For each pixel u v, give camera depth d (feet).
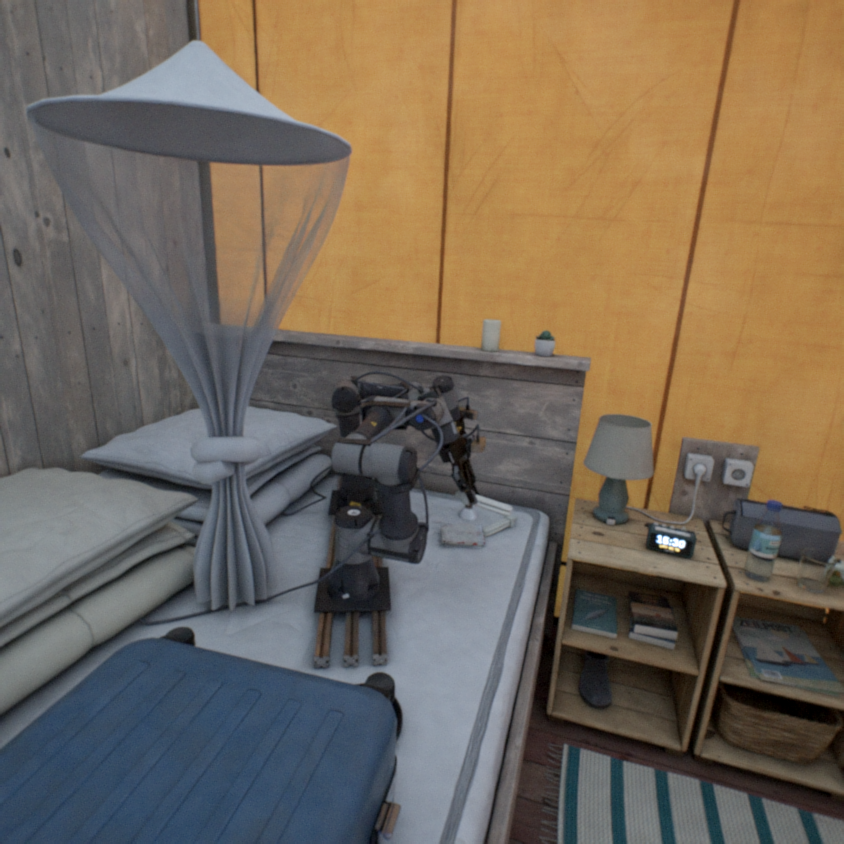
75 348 5.489
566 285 5.927
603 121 5.392
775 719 4.952
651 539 5.083
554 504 6.302
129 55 5.641
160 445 5.233
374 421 4.072
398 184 6.193
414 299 6.503
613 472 5.313
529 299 6.085
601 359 6.033
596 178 5.548
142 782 2.000
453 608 4.428
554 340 5.717
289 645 3.927
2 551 3.281
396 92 5.926
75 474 4.431
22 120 4.726
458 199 6.038
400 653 3.889
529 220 5.859
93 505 3.900
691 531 5.062
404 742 3.185
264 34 6.192
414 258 6.371
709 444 5.642
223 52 6.385
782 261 5.252
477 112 5.736
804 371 5.444
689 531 5.061
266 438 5.630
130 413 6.255
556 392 5.946
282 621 4.169
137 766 2.048
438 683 3.625
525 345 6.239
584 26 5.229
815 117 4.887
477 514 6.078
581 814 4.652
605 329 5.934
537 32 5.367
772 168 5.086
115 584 3.956
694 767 5.159
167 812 1.886
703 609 5.111
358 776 2.077
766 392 5.602
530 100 5.546
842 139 4.870
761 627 5.536
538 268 5.965
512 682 3.774
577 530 5.457
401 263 6.434
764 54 4.877
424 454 6.643
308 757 2.116
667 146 5.289
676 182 5.348
